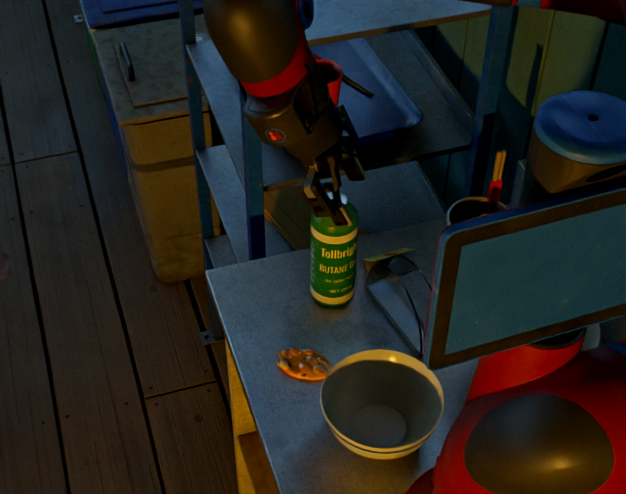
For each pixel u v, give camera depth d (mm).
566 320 842
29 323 2544
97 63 3110
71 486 2202
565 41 1438
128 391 2391
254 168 1521
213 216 2514
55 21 3579
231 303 1433
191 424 2324
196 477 2221
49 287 2637
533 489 856
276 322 1407
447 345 806
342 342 1381
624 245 796
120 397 2378
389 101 1746
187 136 2301
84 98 3245
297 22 1025
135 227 2805
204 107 2243
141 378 2419
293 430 1275
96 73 3347
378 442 1256
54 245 2751
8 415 2339
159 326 2540
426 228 1548
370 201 1953
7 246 2746
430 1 1497
